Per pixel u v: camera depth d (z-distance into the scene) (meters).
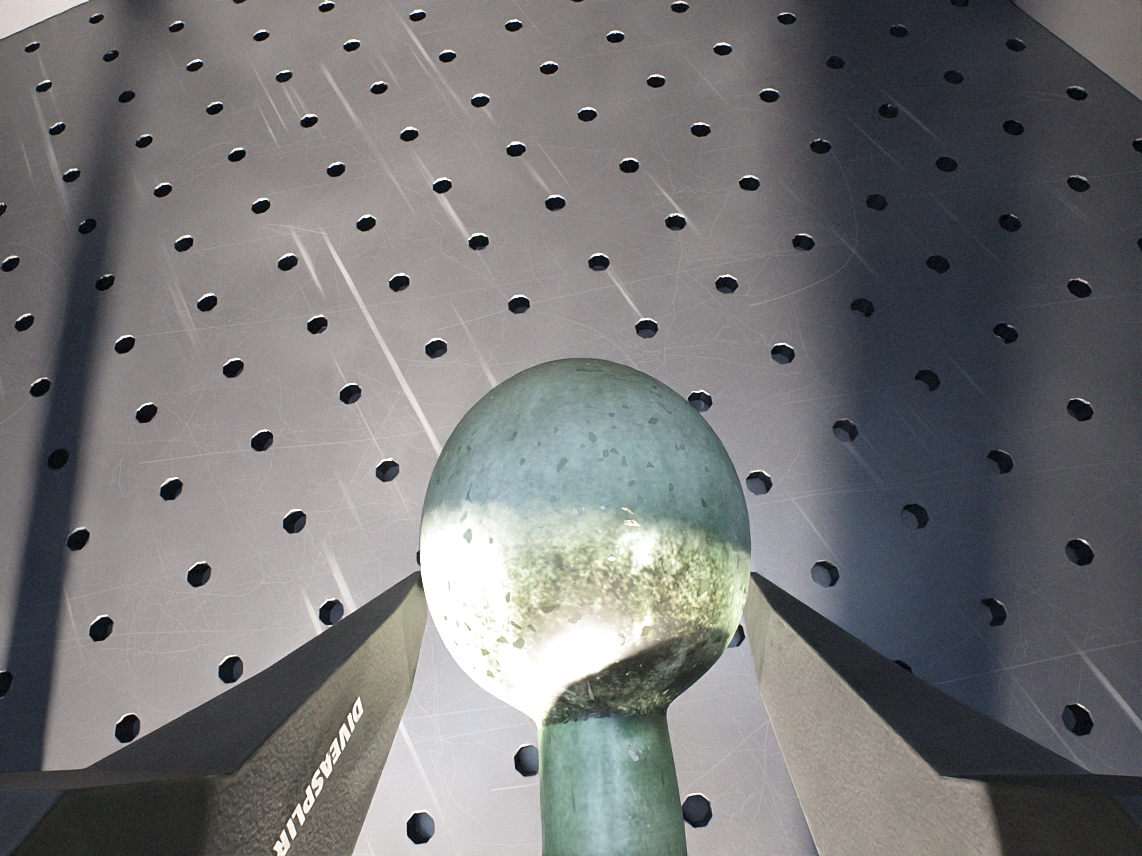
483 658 0.103
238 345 0.365
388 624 0.103
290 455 0.337
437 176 0.400
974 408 0.319
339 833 0.090
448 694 0.287
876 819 0.078
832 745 0.088
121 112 0.444
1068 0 0.390
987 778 0.062
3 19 0.477
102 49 0.472
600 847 0.092
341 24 0.461
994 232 0.356
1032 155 0.374
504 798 0.270
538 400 0.109
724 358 0.339
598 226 0.377
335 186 0.403
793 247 0.362
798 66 0.413
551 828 0.098
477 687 0.288
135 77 0.457
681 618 0.098
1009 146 0.377
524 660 0.098
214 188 0.411
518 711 0.283
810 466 0.314
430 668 0.292
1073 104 0.386
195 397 0.354
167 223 0.403
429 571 0.110
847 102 0.399
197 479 0.335
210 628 0.306
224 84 0.447
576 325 0.353
